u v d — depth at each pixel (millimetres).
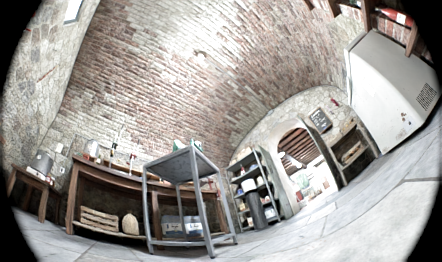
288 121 3004
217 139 3321
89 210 672
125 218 1063
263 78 2533
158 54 1736
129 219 1062
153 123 2376
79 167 793
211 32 1671
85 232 647
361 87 637
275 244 558
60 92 865
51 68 429
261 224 1822
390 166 287
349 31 630
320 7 569
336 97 2083
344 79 1592
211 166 1350
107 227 727
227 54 2037
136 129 2195
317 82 2397
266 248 540
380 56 286
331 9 438
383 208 117
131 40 1370
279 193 2072
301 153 6067
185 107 2563
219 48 1926
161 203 1847
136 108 2091
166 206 1961
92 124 1565
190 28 1550
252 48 1959
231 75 2389
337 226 296
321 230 386
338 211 488
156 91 2138
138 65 1716
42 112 496
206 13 1371
